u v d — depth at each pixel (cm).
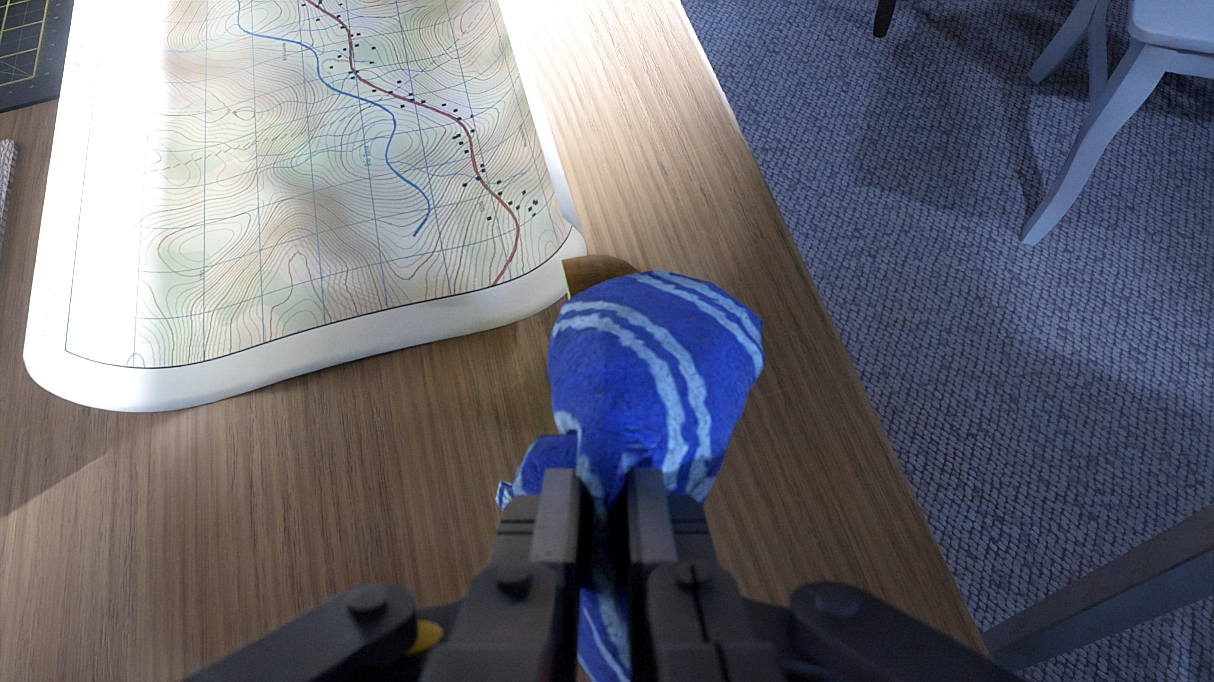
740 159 38.2
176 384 33.9
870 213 144.9
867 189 147.7
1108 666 105.2
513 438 31.8
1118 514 115.0
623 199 37.4
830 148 153.2
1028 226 138.2
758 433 31.2
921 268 138.3
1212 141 147.9
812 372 32.3
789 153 153.3
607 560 14.1
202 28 45.9
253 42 44.7
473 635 9.7
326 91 42.0
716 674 8.3
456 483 31.0
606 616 14.7
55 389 30.4
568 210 30.4
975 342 130.5
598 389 15.5
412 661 10.0
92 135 37.9
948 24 168.2
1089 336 129.6
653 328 18.5
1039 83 158.1
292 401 33.3
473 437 31.9
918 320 133.3
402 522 30.3
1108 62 159.7
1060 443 121.0
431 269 35.9
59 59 45.2
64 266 33.1
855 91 160.3
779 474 30.3
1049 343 129.5
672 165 38.3
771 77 163.8
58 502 31.7
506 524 13.5
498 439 31.8
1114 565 58.2
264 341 34.6
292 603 29.1
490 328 34.4
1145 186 143.8
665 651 8.6
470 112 40.8
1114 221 140.5
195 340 35.1
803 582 28.2
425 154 39.6
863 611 10.2
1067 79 158.1
